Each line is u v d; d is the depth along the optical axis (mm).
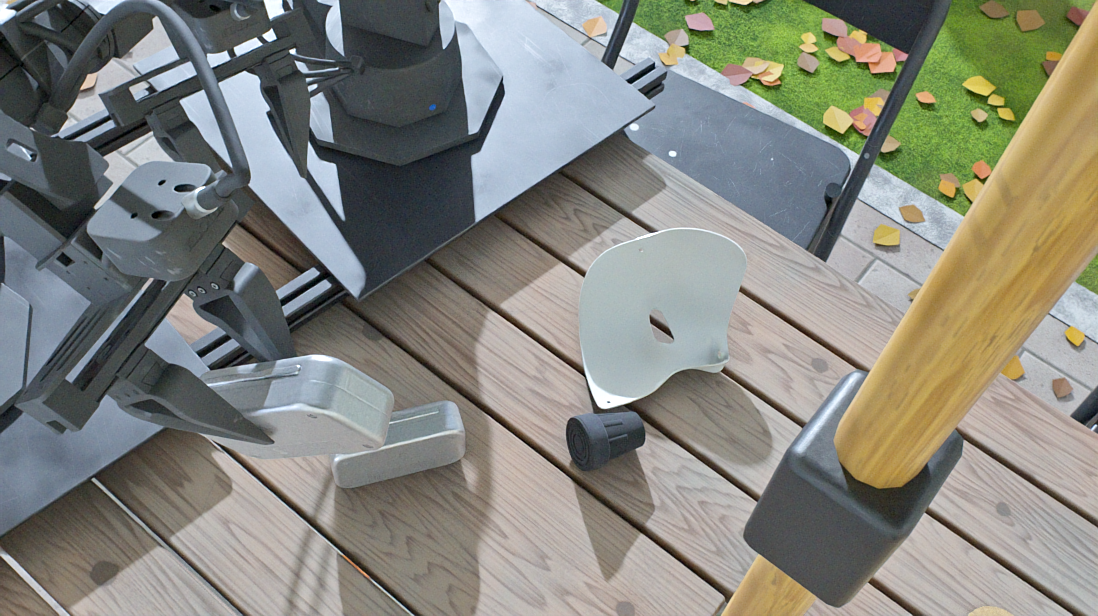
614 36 1512
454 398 957
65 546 863
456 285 1026
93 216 466
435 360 978
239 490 898
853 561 472
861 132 2174
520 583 868
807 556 496
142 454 910
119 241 450
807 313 1031
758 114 1560
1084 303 1971
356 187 1035
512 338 995
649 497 916
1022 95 2269
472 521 895
